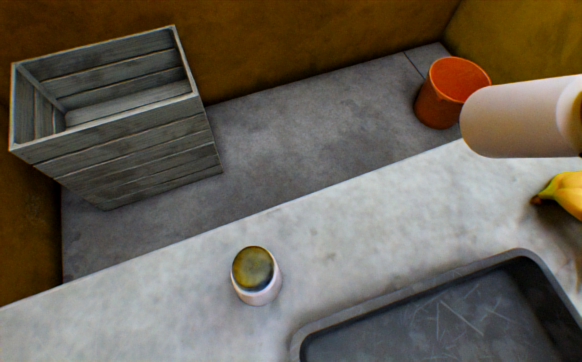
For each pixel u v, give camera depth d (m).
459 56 1.729
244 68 1.435
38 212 1.129
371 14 1.451
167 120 0.949
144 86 1.219
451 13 1.672
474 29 1.588
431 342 0.345
